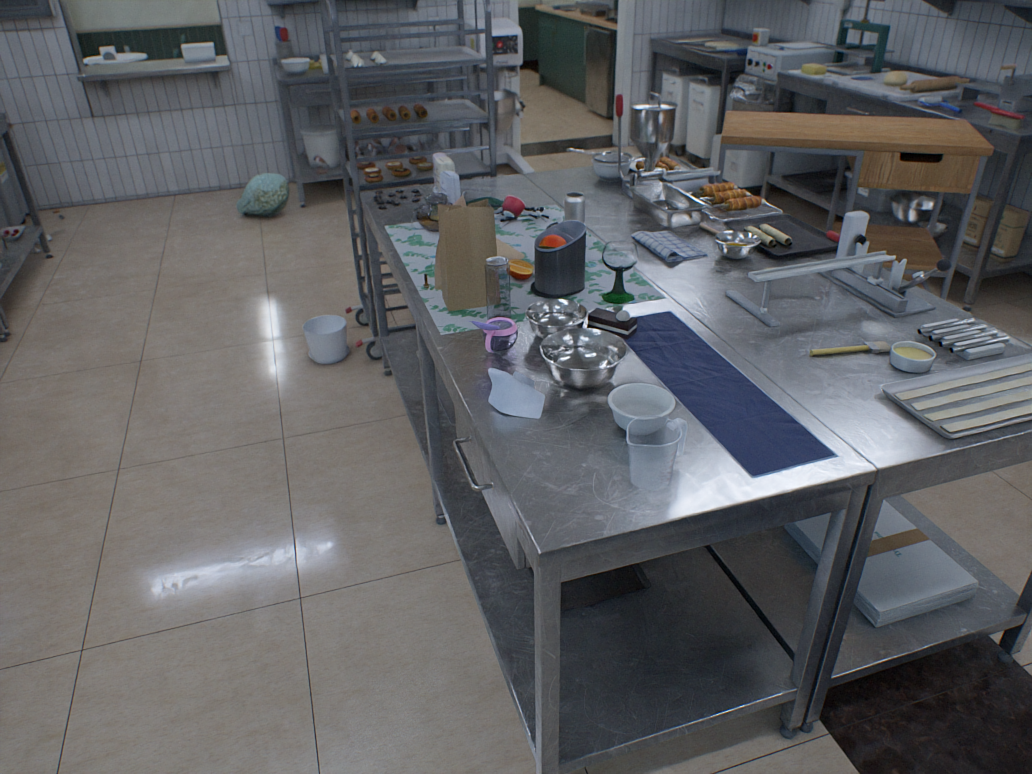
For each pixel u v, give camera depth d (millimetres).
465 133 3657
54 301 4321
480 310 2125
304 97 5308
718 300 2149
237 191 6062
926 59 4733
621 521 1369
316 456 2993
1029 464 2845
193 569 2477
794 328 1993
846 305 2104
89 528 2659
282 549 2548
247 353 3735
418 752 1910
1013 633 2039
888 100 4179
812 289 2199
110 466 2967
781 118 3478
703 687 1821
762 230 2573
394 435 3104
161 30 9460
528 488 1455
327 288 4385
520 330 2019
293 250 4917
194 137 5865
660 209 2637
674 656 1900
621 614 2020
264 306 4196
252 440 3097
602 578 2127
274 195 5345
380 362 3627
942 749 1882
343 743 1936
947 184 3088
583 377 1690
